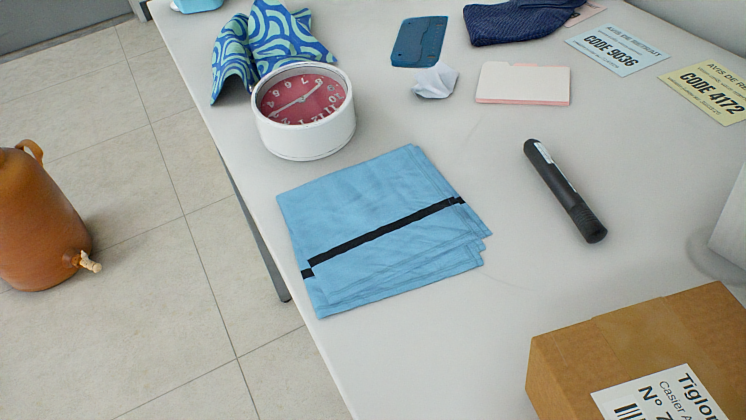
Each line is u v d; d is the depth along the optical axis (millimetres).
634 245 478
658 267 459
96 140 2232
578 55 681
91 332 1577
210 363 1454
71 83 2579
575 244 487
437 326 450
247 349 1468
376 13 826
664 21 706
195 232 1795
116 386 1446
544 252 486
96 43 2827
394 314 463
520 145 584
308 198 565
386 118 648
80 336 1573
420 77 670
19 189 1517
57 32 2918
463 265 485
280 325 1505
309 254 515
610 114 598
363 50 759
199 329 1533
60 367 1511
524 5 750
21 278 1648
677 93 607
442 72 689
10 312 1670
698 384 320
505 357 424
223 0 922
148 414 1379
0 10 2750
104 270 1735
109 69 2621
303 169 606
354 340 452
